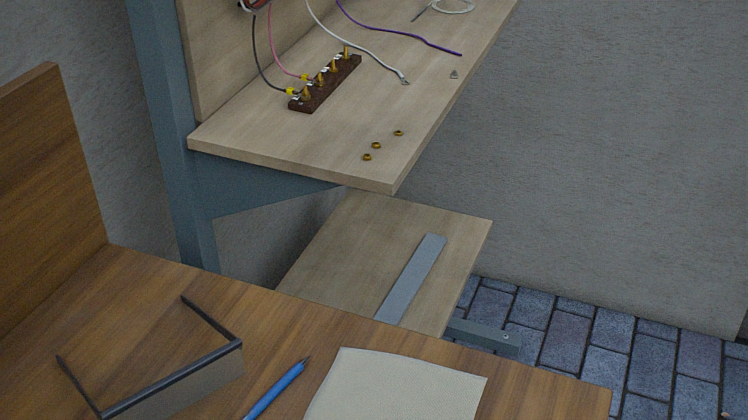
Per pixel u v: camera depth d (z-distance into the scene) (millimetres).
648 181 1732
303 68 1127
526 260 2002
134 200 1183
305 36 1219
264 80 1038
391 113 1016
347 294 1457
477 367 787
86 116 1039
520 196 1893
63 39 968
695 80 1560
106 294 881
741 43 1485
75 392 765
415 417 735
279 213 1696
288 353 805
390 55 1160
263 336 825
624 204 1791
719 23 1480
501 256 2028
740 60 1504
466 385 766
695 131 1622
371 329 832
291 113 1018
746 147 1599
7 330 829
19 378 781
